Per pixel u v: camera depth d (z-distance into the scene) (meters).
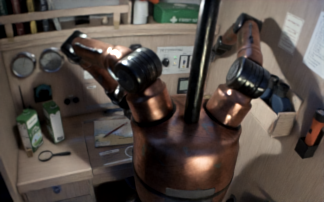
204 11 0.642
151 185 0.936
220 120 0.926
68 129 1.433
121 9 1.164
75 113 1.513
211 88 1.692
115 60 0.778
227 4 1.314
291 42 1.014
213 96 0.921
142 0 1.231
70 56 0.901
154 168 0.883
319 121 0.944
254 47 0.878
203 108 0.945
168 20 1.327
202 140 0.855
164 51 1.445
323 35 0.867
